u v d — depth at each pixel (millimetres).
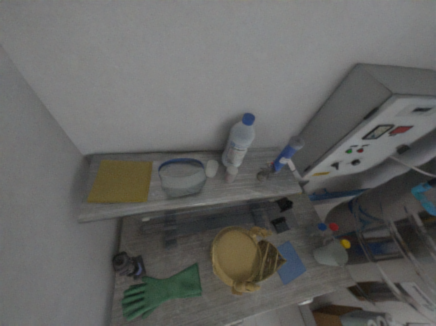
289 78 545
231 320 804
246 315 823
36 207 415
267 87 554
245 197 656
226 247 922
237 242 945
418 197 822
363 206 1330
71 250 540
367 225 1233
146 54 413
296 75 542
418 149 1244
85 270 615
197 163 703
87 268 629
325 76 570
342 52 515
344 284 980
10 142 361
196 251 926
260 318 1507
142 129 590
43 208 437
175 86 488
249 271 872
